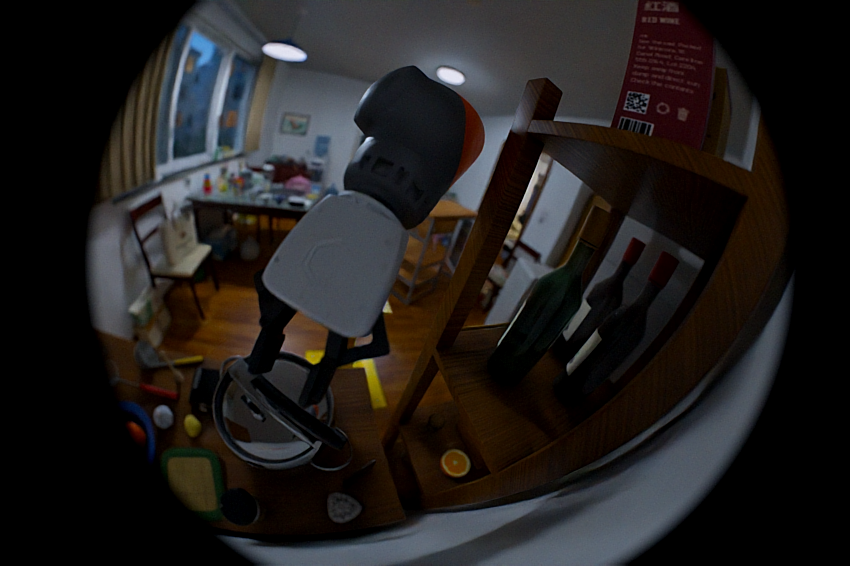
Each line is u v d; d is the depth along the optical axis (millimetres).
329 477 269
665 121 113
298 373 324
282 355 346
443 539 110
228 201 1275
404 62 2050
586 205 2167
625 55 662
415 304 2273
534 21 788
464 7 853
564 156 233
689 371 66
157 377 197
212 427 219
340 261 153
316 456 222
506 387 311
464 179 4084
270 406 235
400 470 570
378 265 159
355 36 1465
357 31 1358
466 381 303
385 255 164
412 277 2240
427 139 184
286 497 192
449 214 2036
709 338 60
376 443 378
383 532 196
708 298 65
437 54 1680
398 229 176
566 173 2136
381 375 1395
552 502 99
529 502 130
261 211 1496
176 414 178
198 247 1063
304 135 3220
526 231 2654
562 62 1102
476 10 858
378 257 161
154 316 633
